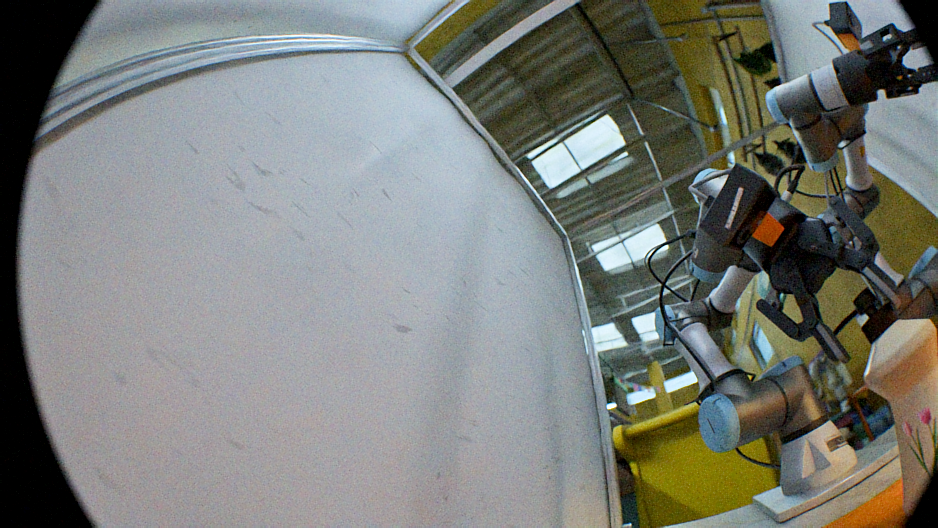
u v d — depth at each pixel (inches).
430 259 12.71
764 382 9.82
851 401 34.59
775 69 37.30
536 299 21.64
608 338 315.61
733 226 6.14
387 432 6.79
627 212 169.29
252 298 5.17
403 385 8.15
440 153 19.72
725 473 29.33
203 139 4.97
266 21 6.21
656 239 179.93
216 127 5.47
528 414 13.17
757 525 5.19
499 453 10.48
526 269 22.71
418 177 15.52
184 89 4.05
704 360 13.51
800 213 5.69
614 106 108.52
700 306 17.35
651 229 180.37
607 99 115.88
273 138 7.55
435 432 8.24
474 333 13.98
